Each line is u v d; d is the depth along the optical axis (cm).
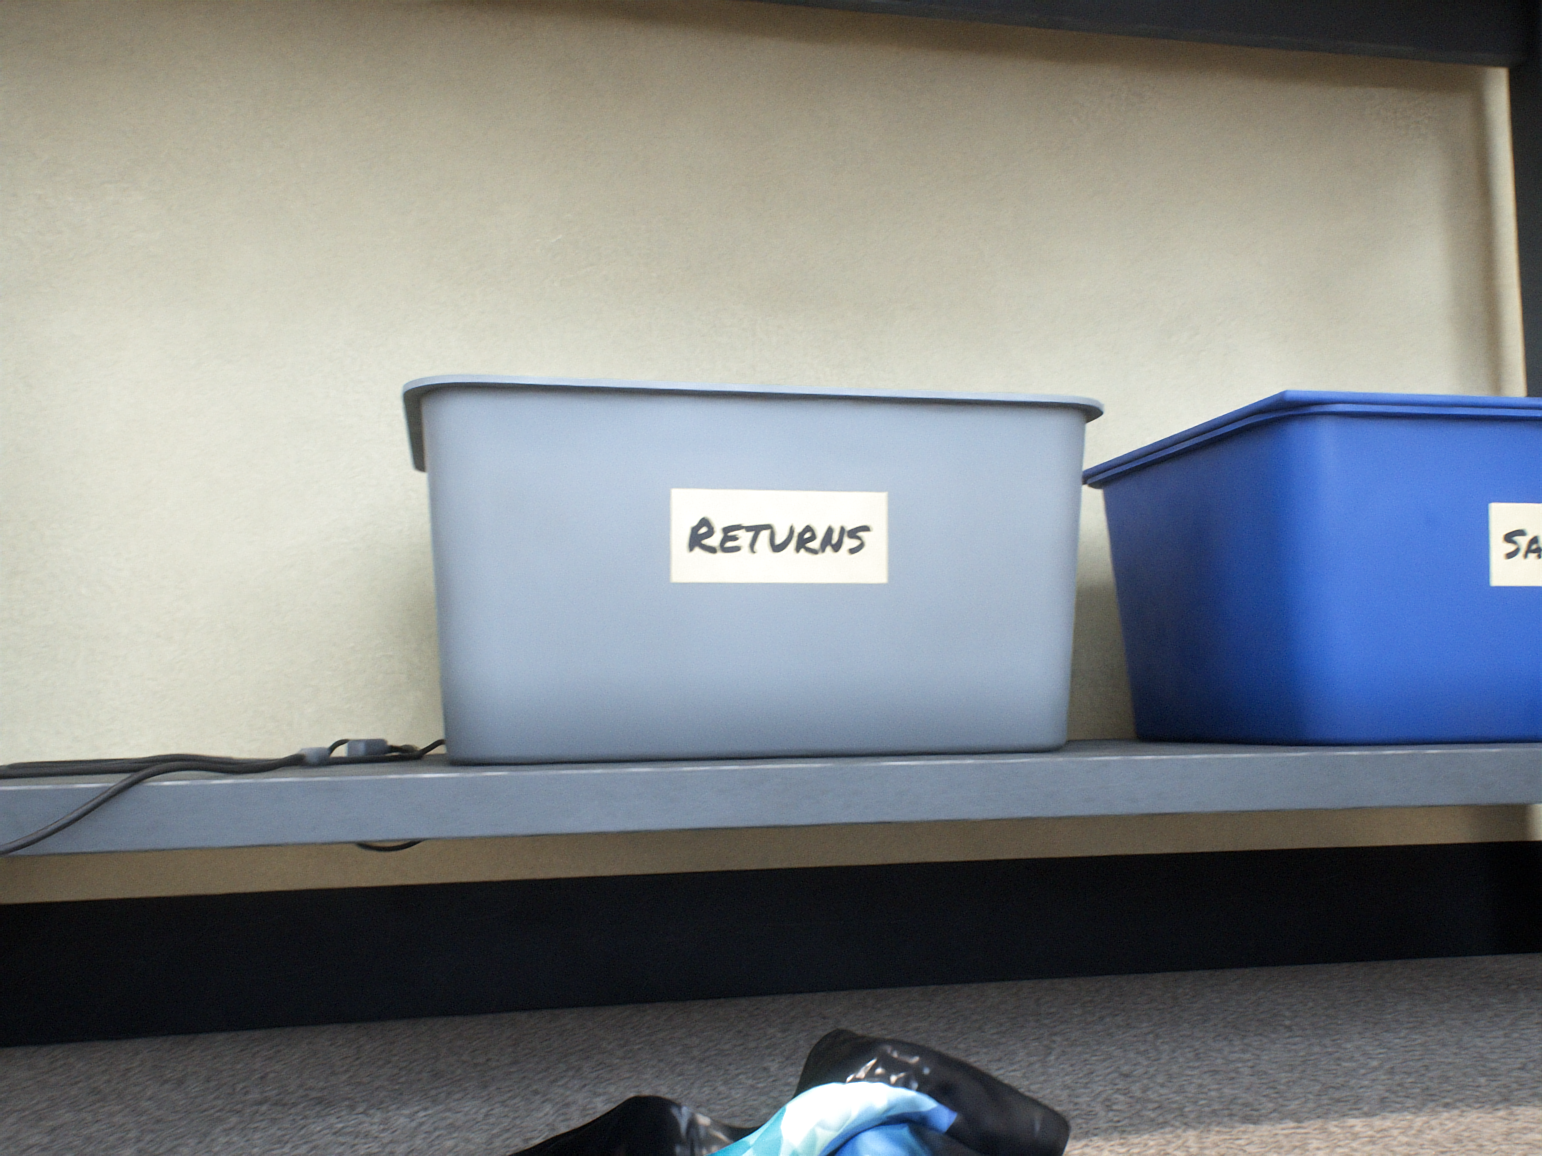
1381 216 135.2
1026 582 80.6
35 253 108.7
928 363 123.7
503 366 115.6
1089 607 124.8
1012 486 80.5
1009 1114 63.4
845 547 78.2
